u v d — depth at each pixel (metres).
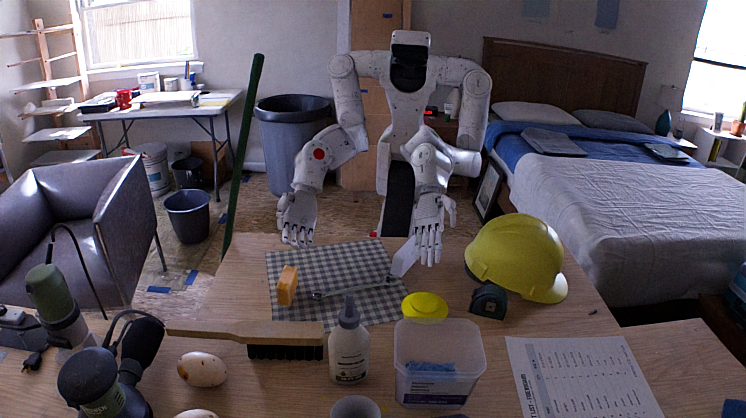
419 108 1.354
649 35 2.870
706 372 0.630
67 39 2.843
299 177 0.946
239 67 3.060
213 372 0.605
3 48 2.488
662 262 1.394
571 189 1.776
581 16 2.836
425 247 0.956
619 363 0.677
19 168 2.799
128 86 3.091
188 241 2.451
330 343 0.613
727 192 1.896
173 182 3.269
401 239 1.167
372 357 0.711
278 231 2.661
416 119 1.381
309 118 2.722
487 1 2.818
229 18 2.866
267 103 3.032
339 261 1.064
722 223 1.565
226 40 2.950
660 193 1.828
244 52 3.003
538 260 0.892
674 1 2.704
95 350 0.494
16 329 0.629
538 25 2.894
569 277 1.019
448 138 2.872
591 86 3.072
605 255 1.385
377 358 0.709
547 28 2.903
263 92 3.167
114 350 0.653
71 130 2.918
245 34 2.933
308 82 3.135
